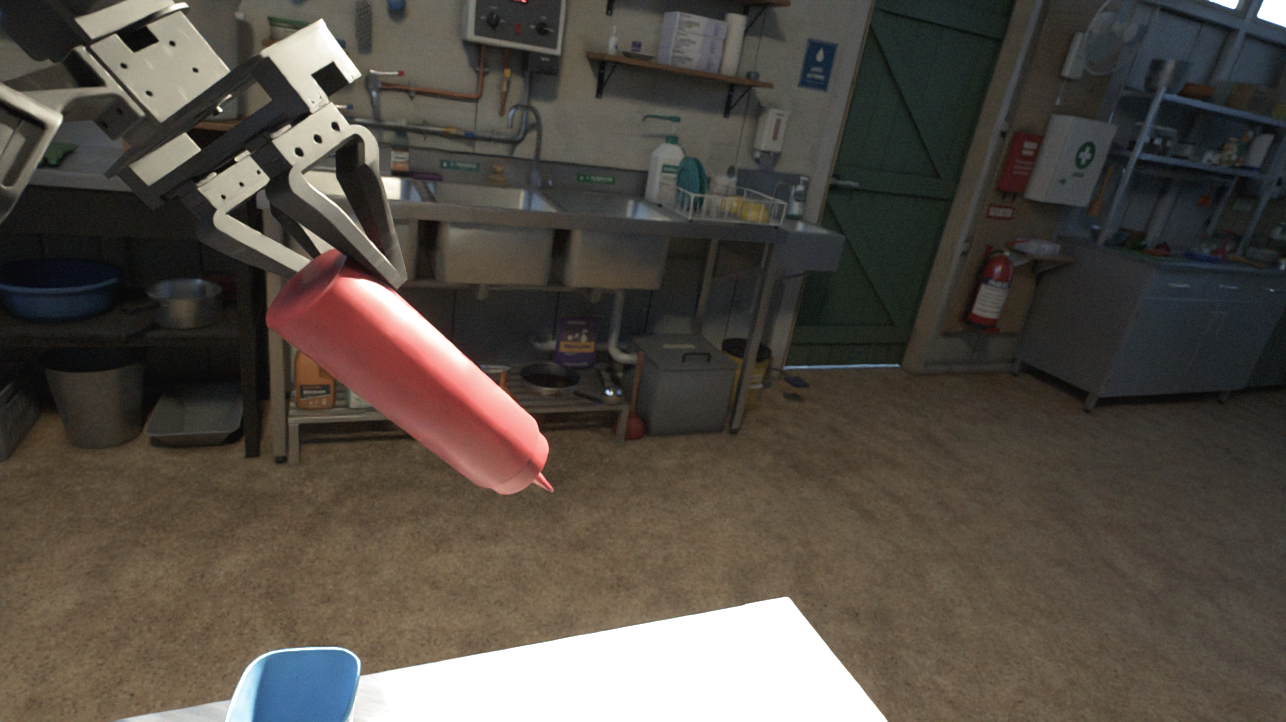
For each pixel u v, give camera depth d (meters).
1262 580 2.513
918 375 4.030
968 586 2.214
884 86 3.335
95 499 1.975
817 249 2.963
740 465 2.722
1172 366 3.930
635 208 2.814
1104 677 1.919
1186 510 2.942
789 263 2.936
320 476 2.238
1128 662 1.992
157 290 2.179
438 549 1.997
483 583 1.896
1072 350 3.920
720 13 2.760
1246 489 3.236
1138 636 2.108
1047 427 3.581
